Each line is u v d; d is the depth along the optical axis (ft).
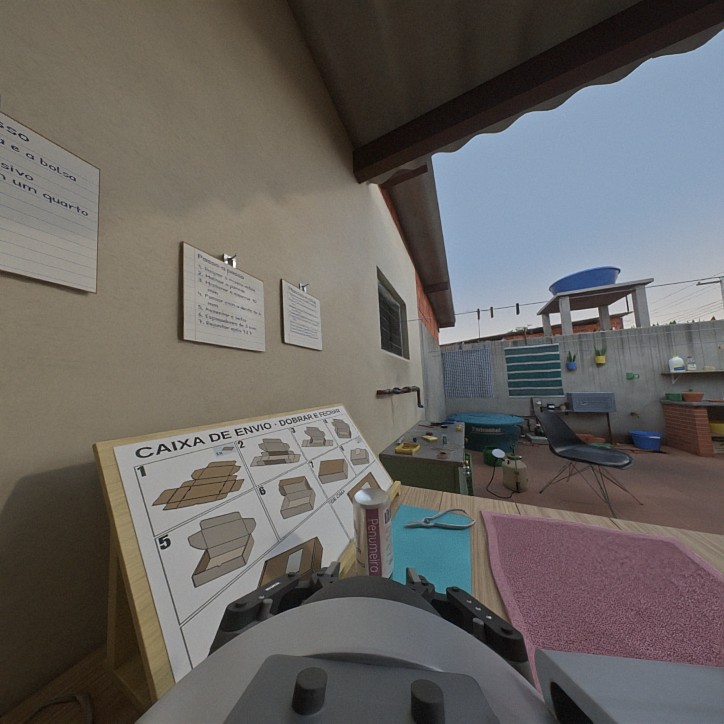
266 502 0.922
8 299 0.647
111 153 0.870
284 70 1.880
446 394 7.796
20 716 0.575
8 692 0.602
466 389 7.546
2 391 0.628
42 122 0.726
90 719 0.552
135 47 0.965
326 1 1.959
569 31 2.118
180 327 1.038
